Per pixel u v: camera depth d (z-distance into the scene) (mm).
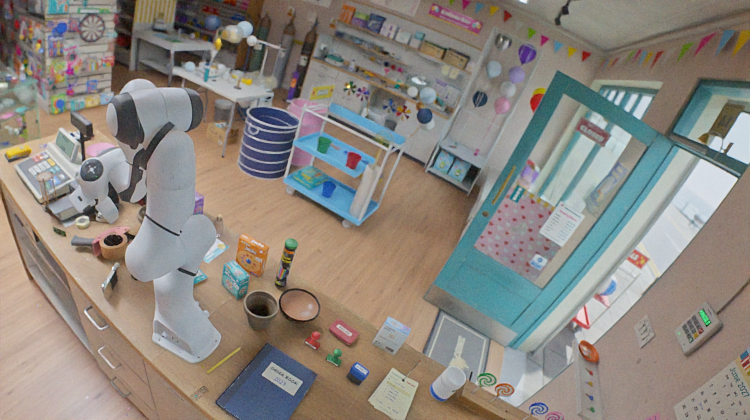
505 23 4463
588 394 1167
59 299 1596
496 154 5375
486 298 2619
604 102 1703
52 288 1624
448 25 4856
